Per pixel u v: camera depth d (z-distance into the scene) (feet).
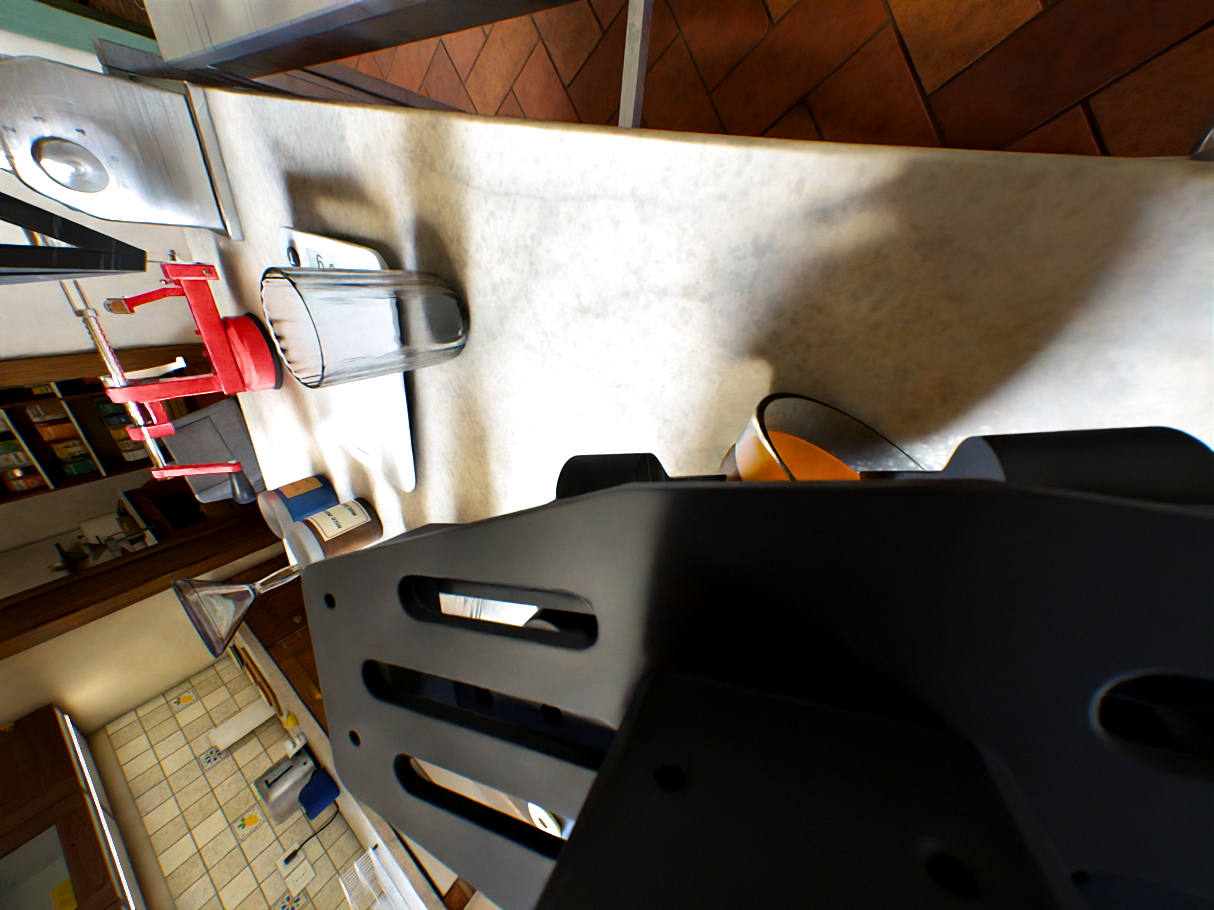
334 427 1.481
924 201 0.452
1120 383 0.417
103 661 6.594
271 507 1.707
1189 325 0.383
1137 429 0.188
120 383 1.480
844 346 0.538
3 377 4.673
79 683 6.480
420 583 0.242
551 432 0.918
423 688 0.241
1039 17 2.104
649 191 0.616
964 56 2.271
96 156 1.196
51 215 0.619
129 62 1.446
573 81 3.533
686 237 0.607
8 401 12.640
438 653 0.188
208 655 7.858
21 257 0.607
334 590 0.217
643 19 2.702
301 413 1.786
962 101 2.326
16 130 1.090
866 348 0.525
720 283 0.601
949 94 2.345
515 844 0.184
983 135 2.321
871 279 0.499
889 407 0.532
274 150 1.185
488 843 0.192
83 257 0.648
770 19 2.678
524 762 0.174
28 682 6.010
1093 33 2.032
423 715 0.200
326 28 0.908
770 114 2.824
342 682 0.226
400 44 0.961
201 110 1.304
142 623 6.777
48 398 13.064
